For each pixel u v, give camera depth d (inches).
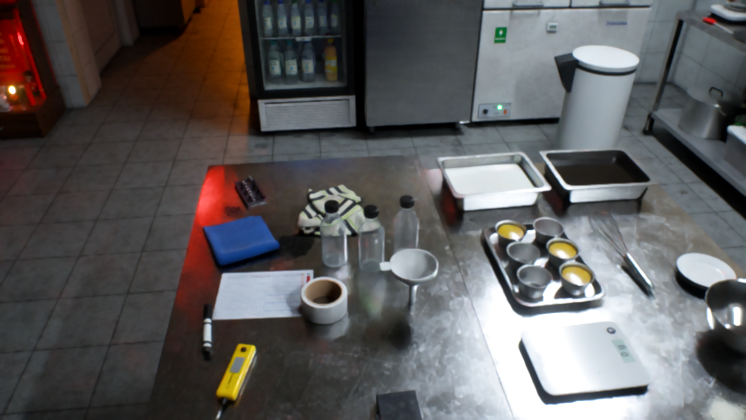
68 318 92.73
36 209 119.14
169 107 162.19
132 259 105.51
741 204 121.30
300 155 138.69
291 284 50.39
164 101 165.73
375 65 133.05
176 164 134.98
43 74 148.77
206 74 183.56
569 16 136.15
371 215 48.58
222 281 50.68
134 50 203.63
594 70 115.86
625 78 116.07
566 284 50.38
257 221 58.11
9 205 120.38
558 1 133.61
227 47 205.82
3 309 94.28
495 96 145.99
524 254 54.72
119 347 87.66
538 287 49.16
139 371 83.82
